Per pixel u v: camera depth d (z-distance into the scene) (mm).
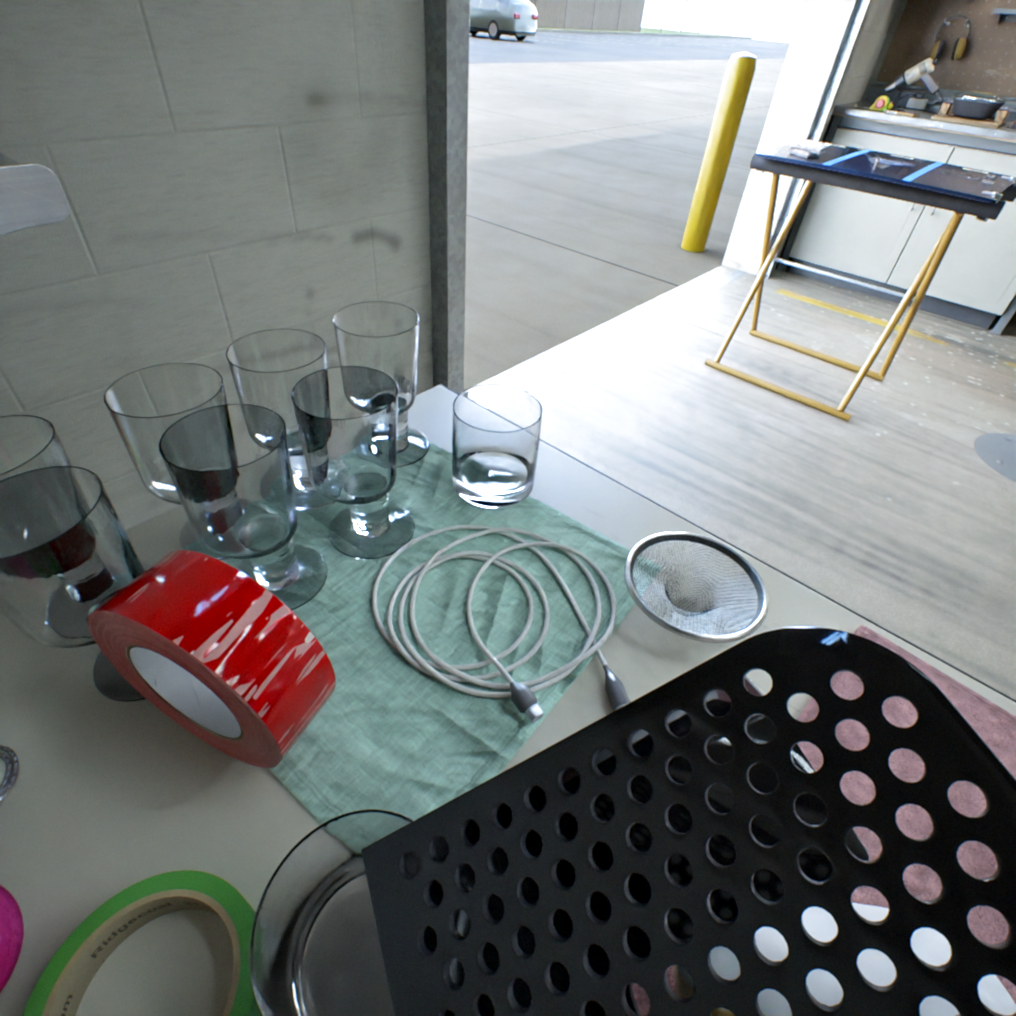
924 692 147
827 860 243
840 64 2974
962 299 3190
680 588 484
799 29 2972
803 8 2924
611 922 161
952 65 3194
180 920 298
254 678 285
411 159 1389
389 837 202
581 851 171
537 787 213
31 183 418
